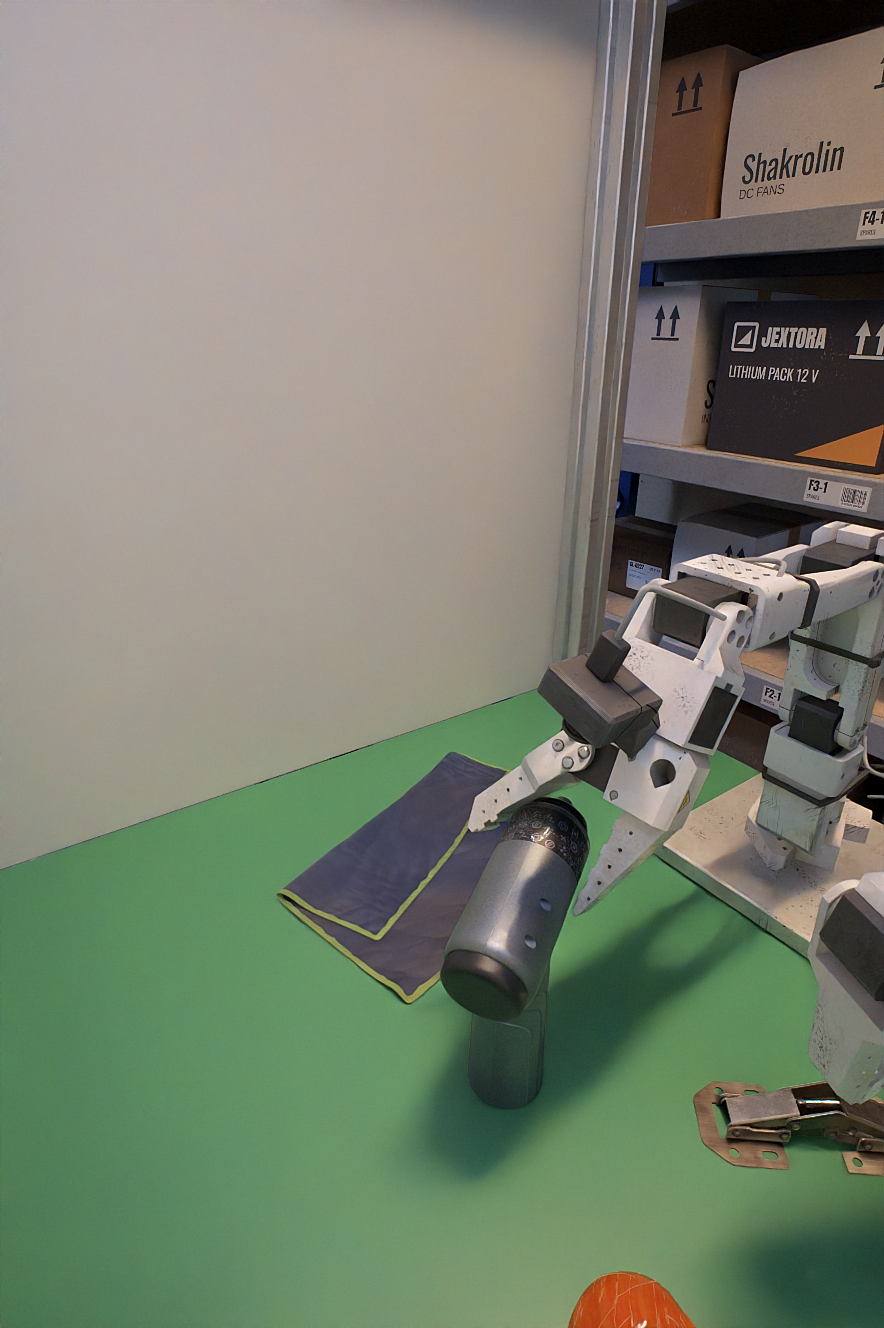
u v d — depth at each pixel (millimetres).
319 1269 317
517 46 564
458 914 515
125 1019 433
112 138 436
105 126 432
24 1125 373
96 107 426
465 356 635
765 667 1447
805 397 1256
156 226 466
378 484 629
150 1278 312
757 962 478
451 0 523
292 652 637
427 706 754
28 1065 404
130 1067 405
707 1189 349
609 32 590
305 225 520
